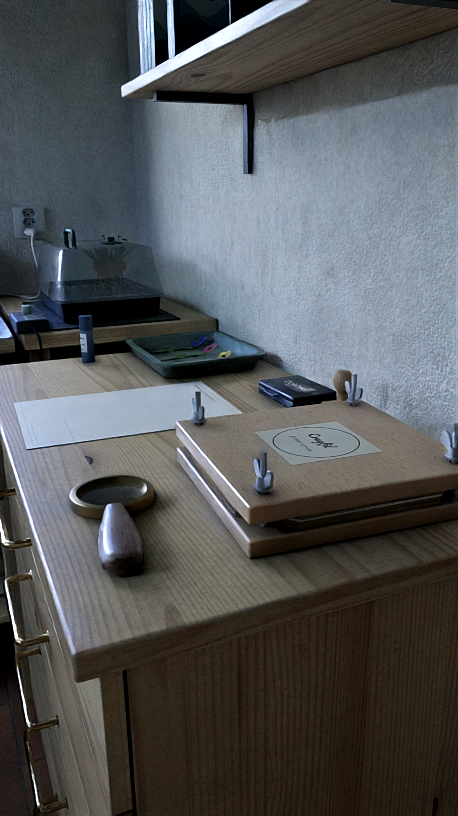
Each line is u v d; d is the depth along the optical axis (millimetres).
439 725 661
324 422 765
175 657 514
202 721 541
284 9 652
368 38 756
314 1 606
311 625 559
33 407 997
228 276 1385
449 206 772
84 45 1767
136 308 1445
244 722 559
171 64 950
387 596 585
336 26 699
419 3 560
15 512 1165
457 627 632
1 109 1732
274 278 1197
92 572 562
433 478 618
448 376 811
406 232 848
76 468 777
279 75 989
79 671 466
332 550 591
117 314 1434
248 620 513
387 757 643
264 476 581
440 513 632
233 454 676
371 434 725
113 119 1844
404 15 659
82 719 631
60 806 932
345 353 1015
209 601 520
